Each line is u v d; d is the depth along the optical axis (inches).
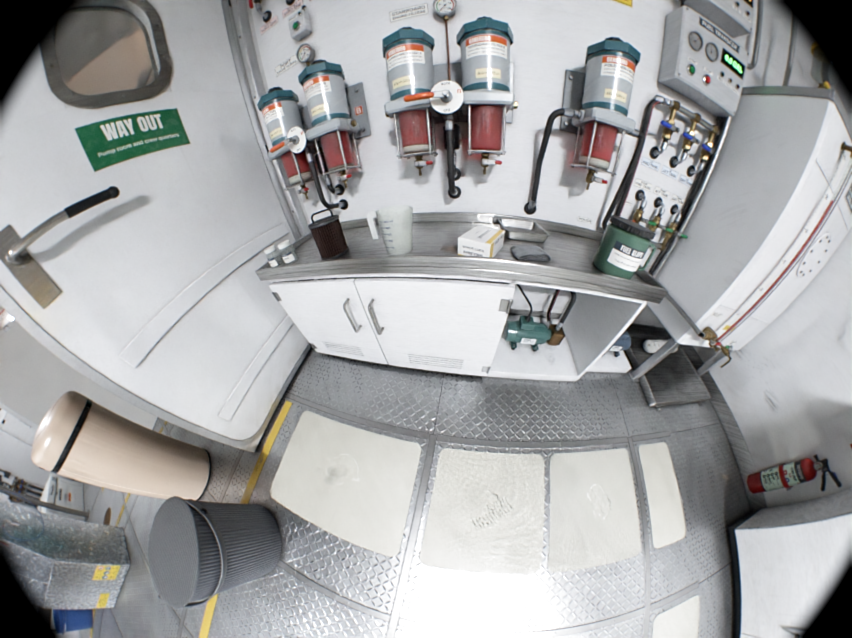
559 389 28.30
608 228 13.19
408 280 19.31
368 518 17.57
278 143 14.43
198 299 14.57
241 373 21.95
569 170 16.92
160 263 9.31
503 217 24.80
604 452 19.25
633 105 7.33
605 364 27.92
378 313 23.81
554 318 37.58
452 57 9.69
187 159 8.18
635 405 22.69
